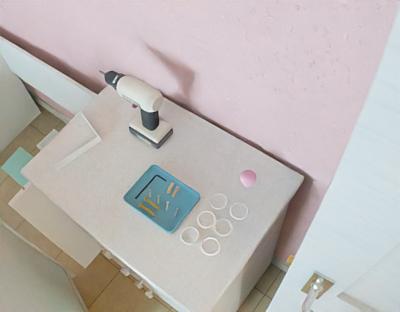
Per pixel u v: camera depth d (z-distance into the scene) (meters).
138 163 1.021
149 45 0.997
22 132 2.205
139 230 0.922
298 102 0.792
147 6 0.868
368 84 0.628
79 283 1.706
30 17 1.375
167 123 1.023
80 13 1.098
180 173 0.996
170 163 1.014
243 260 0.864
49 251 1.798
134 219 0.938
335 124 0.766
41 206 1.262
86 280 1.712
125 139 1.065
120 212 0.950
